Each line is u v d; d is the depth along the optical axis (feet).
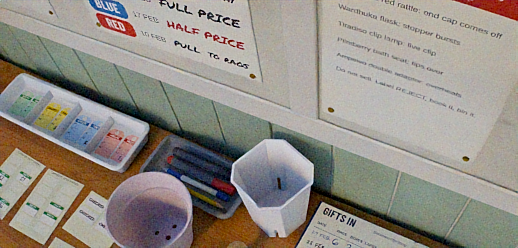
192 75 2.371
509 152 1.705
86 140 3.000
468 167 1.906
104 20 2.364
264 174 2.521
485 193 1.952
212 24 1.962
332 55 1.760
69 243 2.630
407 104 1.774
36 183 2.874
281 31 1.802
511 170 1.781
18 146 3.048
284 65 1.967
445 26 1.394
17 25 2.933
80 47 2.729
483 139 1.712
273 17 1.759
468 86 1.542
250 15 1.805
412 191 2.250
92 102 3.042
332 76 1.860
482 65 1.439
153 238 2.589
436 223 2.388
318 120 2.151
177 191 2.436
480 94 1.542
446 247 2.420
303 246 2.469
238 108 2.403
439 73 1.563
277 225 2.356
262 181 2.551
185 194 2.360
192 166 2.776
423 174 2.072
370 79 1.764
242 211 2.651
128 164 2.851
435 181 2.069
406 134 1.926
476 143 1.750
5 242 2.664
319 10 1.616
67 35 2.684
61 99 3.210
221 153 2.878
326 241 2.472
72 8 2.440
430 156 1.977
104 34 2.503
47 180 2.874
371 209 2.616
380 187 2.370
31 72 3.557
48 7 2.547
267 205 2.650
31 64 3.412
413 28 1.465
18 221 2.731
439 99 1.664
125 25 2.305
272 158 2.444
